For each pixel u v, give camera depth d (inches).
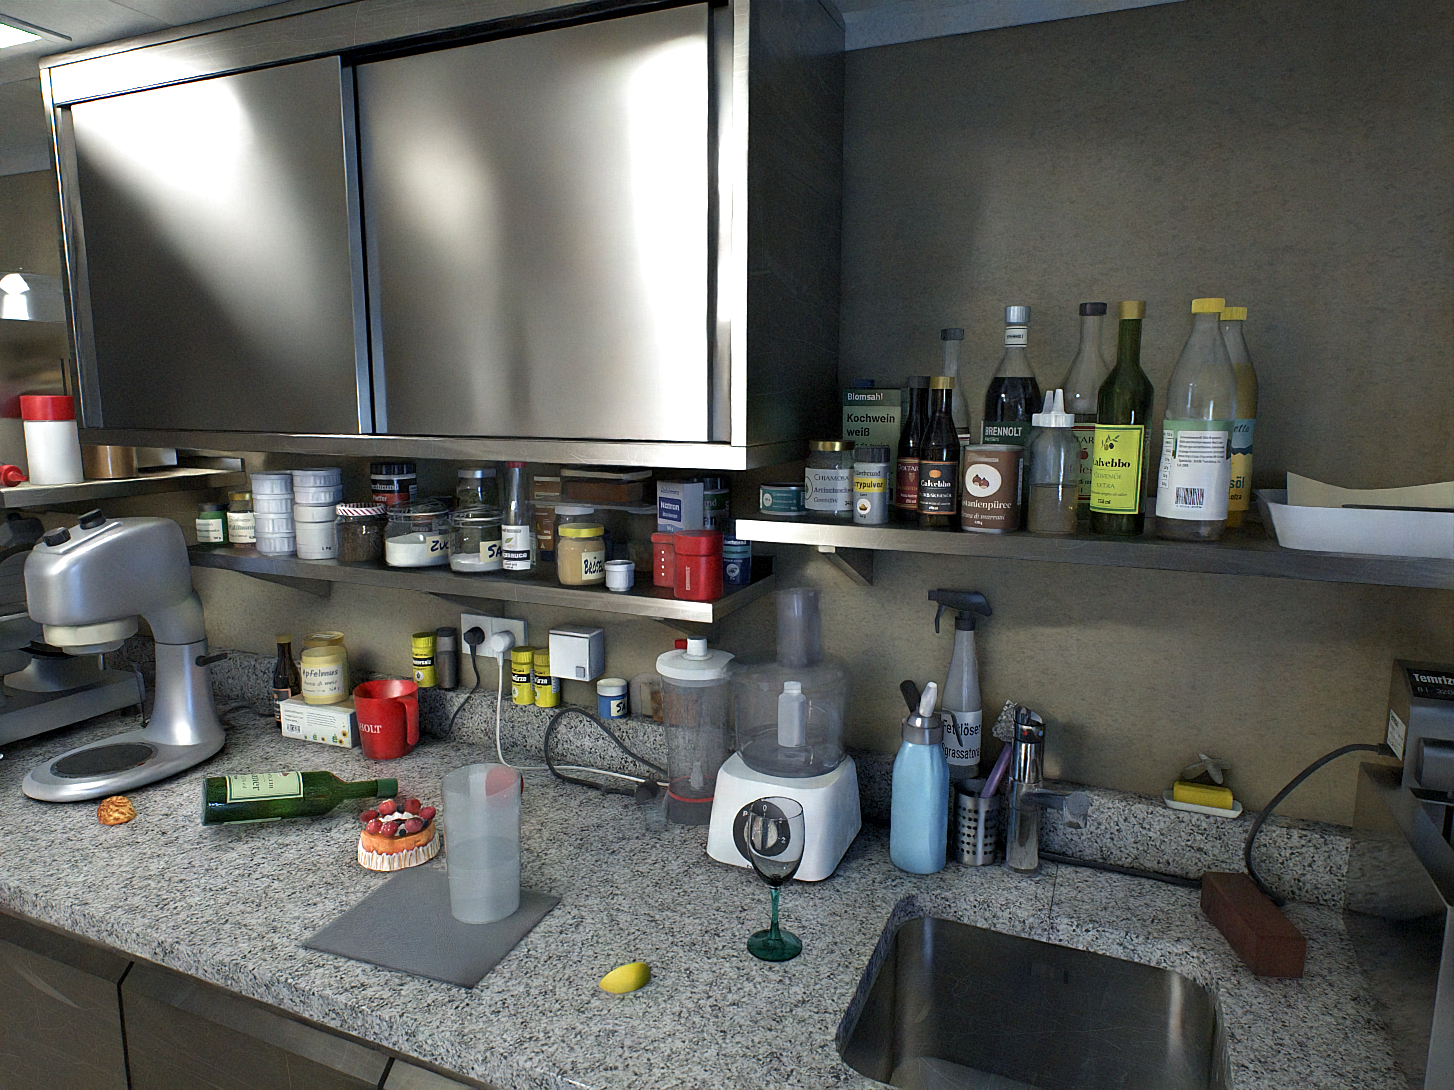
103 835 58.90
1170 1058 48.56
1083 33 51.62
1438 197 46.35
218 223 58.73
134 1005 52.37
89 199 63.24
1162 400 52.58
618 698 68.11
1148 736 55.38
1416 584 39.78
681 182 47.02
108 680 79.55
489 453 52.61
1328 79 47.48
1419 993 36.59
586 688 71.28
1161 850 54.30
